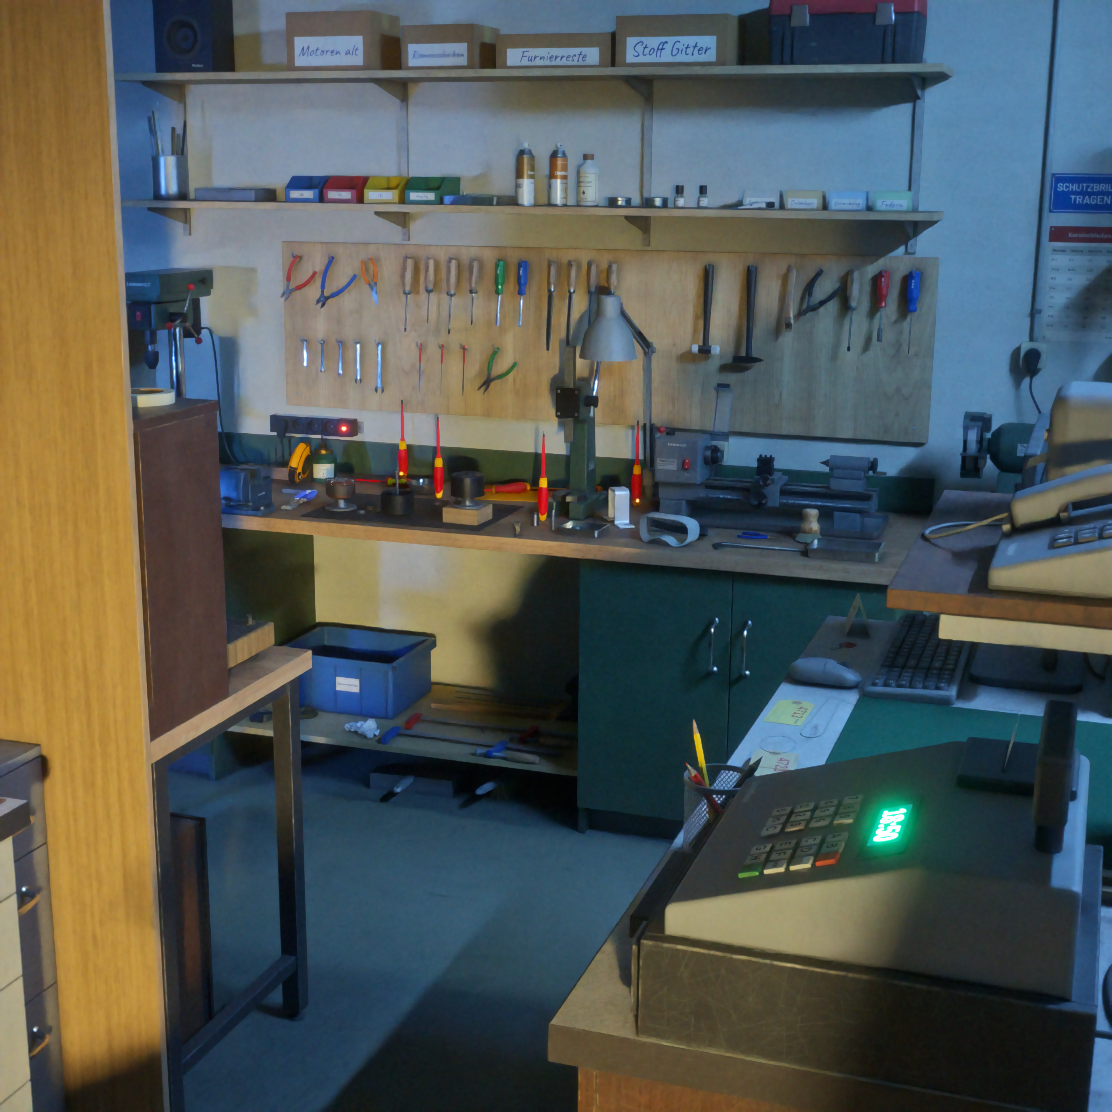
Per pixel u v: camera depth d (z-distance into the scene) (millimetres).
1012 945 1333
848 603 3896
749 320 4441
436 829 4303
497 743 4438
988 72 4163
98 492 2579
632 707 4138
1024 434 4067
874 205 4196
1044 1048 1331
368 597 5084
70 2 2406
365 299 4841
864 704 2365
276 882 3974
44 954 2779
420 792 4549
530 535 4149
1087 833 1906
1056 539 1373
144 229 5055
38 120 2467
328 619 5148
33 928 2743
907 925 1359
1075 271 4197
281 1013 3356
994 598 1330
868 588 3872
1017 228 4223
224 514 4376
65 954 2810
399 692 4704
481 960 3590
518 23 4530
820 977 1382
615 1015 1490
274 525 4333
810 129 4338
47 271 2520
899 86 4241
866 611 3886
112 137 2437
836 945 1384
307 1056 3194
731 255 4458
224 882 3971
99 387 2536
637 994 1461
